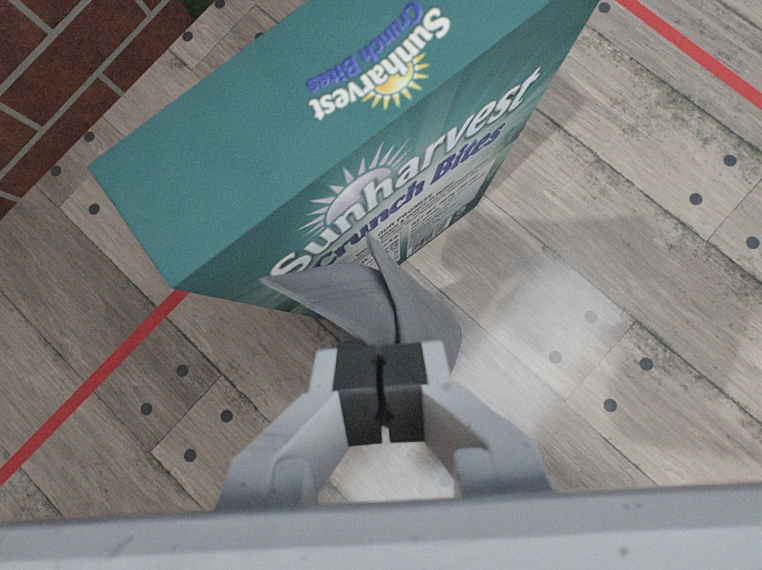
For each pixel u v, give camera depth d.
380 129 0.137
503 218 0.431
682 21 0.443
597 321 0.413
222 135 0.139
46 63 0.526
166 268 0.136
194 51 0.479
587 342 0.411
